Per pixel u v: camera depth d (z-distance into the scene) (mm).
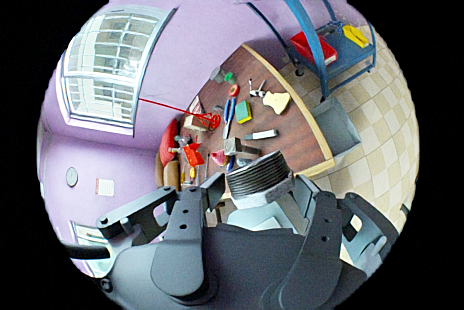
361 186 327
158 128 1154
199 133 709
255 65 422
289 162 290
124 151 1213
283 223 442
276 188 71
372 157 287
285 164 84
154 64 513
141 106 796
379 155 240
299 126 277
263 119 372
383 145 213
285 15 283
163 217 61
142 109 831
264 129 366
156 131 1191
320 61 259
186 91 825
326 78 339
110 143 1055
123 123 1014
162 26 282
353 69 320
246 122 429
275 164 77
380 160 230
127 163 1195
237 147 267
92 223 451
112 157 1042
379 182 214
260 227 518
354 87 359
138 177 1247
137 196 1128
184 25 336
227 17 335
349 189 392
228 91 514
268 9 265
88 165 703
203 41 473
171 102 884
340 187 444
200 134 696
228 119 512
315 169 231
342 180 443
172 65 574
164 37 366
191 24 342
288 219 429
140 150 1412
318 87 590
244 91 457
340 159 473
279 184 72
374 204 207
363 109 332
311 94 639
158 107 884
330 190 493
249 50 460
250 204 75
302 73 652
